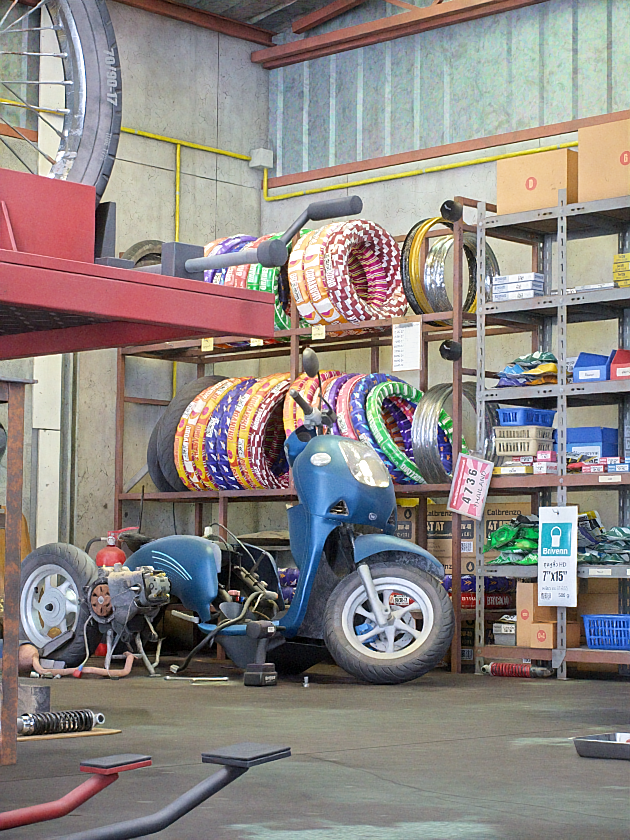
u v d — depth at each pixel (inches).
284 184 383.13
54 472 344.07
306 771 149.08
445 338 325.85
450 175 352.44
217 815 121.95
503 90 347.71
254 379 329.77
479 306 296.49
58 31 92.57
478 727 192.82
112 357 356.36
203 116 376.65
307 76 384.26
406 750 167.36
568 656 280.42
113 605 271.81
